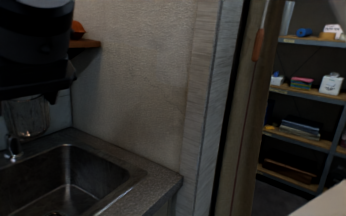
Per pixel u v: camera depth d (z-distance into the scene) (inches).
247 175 42.64
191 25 28.41
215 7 25.93
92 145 39.51
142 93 34.86
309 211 4.02
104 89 38.89
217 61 28.54
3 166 33.05
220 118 34.50
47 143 39.02
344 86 87.33
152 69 32.90
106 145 39.81
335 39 76.80
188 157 32.47
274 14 35.14
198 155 31.65
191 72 29.21
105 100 39.38
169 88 32.14
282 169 91.74
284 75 91.24
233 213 44.90
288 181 89.24
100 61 37.84
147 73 33.52
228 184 41.21
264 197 86.92
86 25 37.54
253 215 78.50
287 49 93.49
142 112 35.74
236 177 42.19
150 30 31.59
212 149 34.90
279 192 90.32
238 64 34.85
